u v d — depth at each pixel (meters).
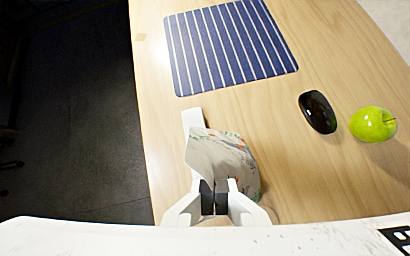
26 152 1.321
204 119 0.334
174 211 0.071
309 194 0.274
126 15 1.747
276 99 0.335
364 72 0.338
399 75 0.329
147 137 0.331
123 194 1.152
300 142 0.304
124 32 1.661
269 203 0.276
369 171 0.276
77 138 1.321
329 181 0.278
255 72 0.357
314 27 0.388
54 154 1.293
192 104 0.346
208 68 0.369
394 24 0.342
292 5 0.417
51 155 1.292
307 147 0.300
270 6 0.421
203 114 0.337
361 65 0.345
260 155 0.302
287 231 0.051
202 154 0.113
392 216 0.052
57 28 1.805
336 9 0.404
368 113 0.251
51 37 1.764
